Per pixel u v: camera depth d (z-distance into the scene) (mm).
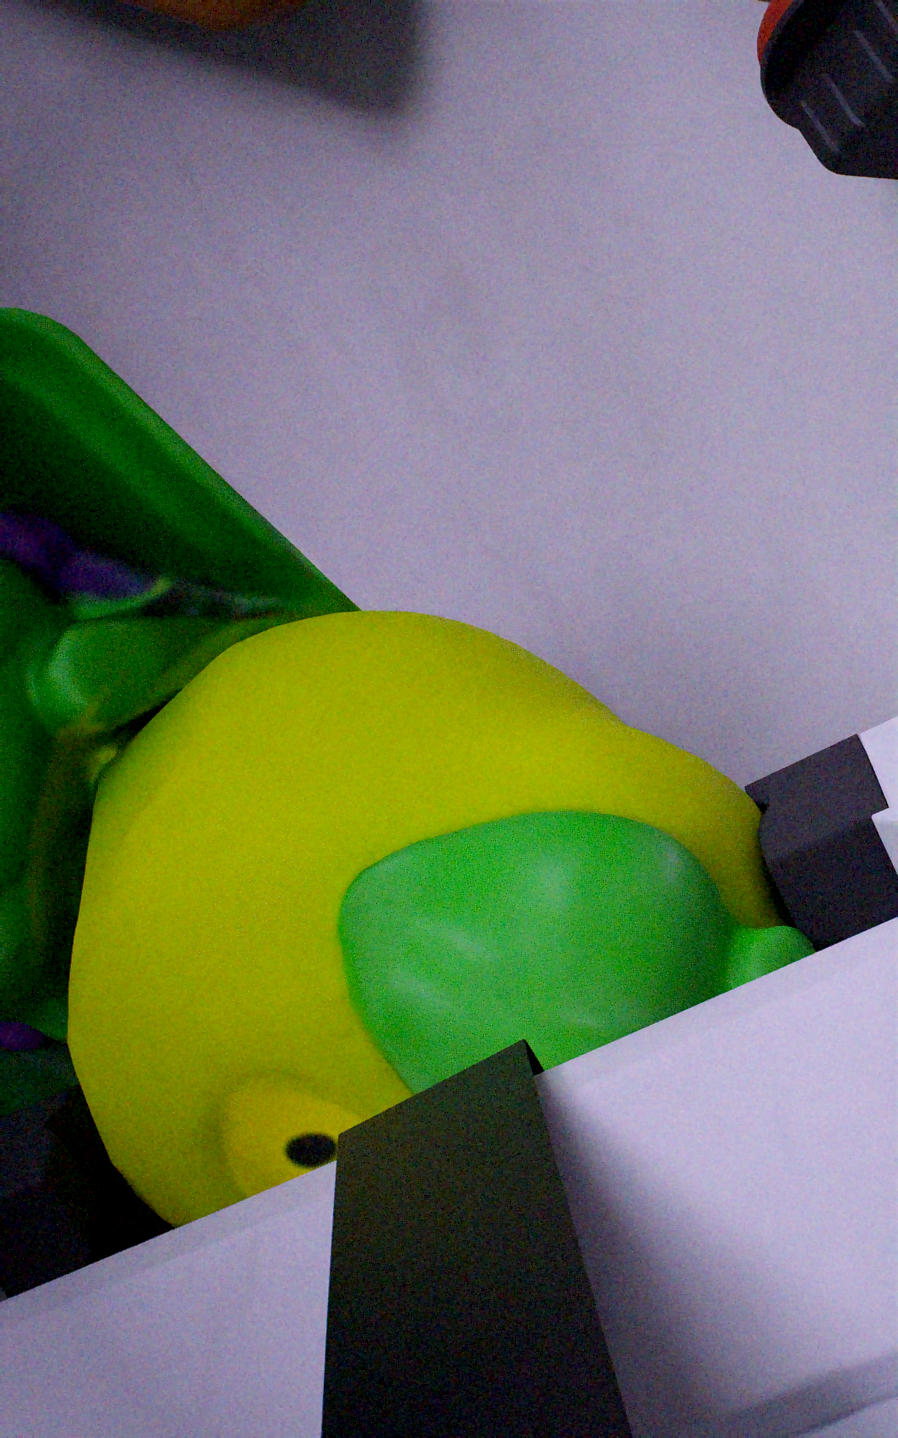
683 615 336
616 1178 117
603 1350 84
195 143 335
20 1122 173
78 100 341
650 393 321
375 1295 102
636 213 308
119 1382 117
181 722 175
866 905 166
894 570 317
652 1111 121
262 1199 130
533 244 318
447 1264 101
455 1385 87
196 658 189
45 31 338
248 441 357
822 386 309
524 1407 82
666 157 302
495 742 165
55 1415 116
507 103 309
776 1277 105
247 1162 165
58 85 342
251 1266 122
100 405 182
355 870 159
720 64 293
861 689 328
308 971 158
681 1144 118
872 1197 108
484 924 152
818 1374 98
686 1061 124
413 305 331
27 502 190
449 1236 105
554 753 163
